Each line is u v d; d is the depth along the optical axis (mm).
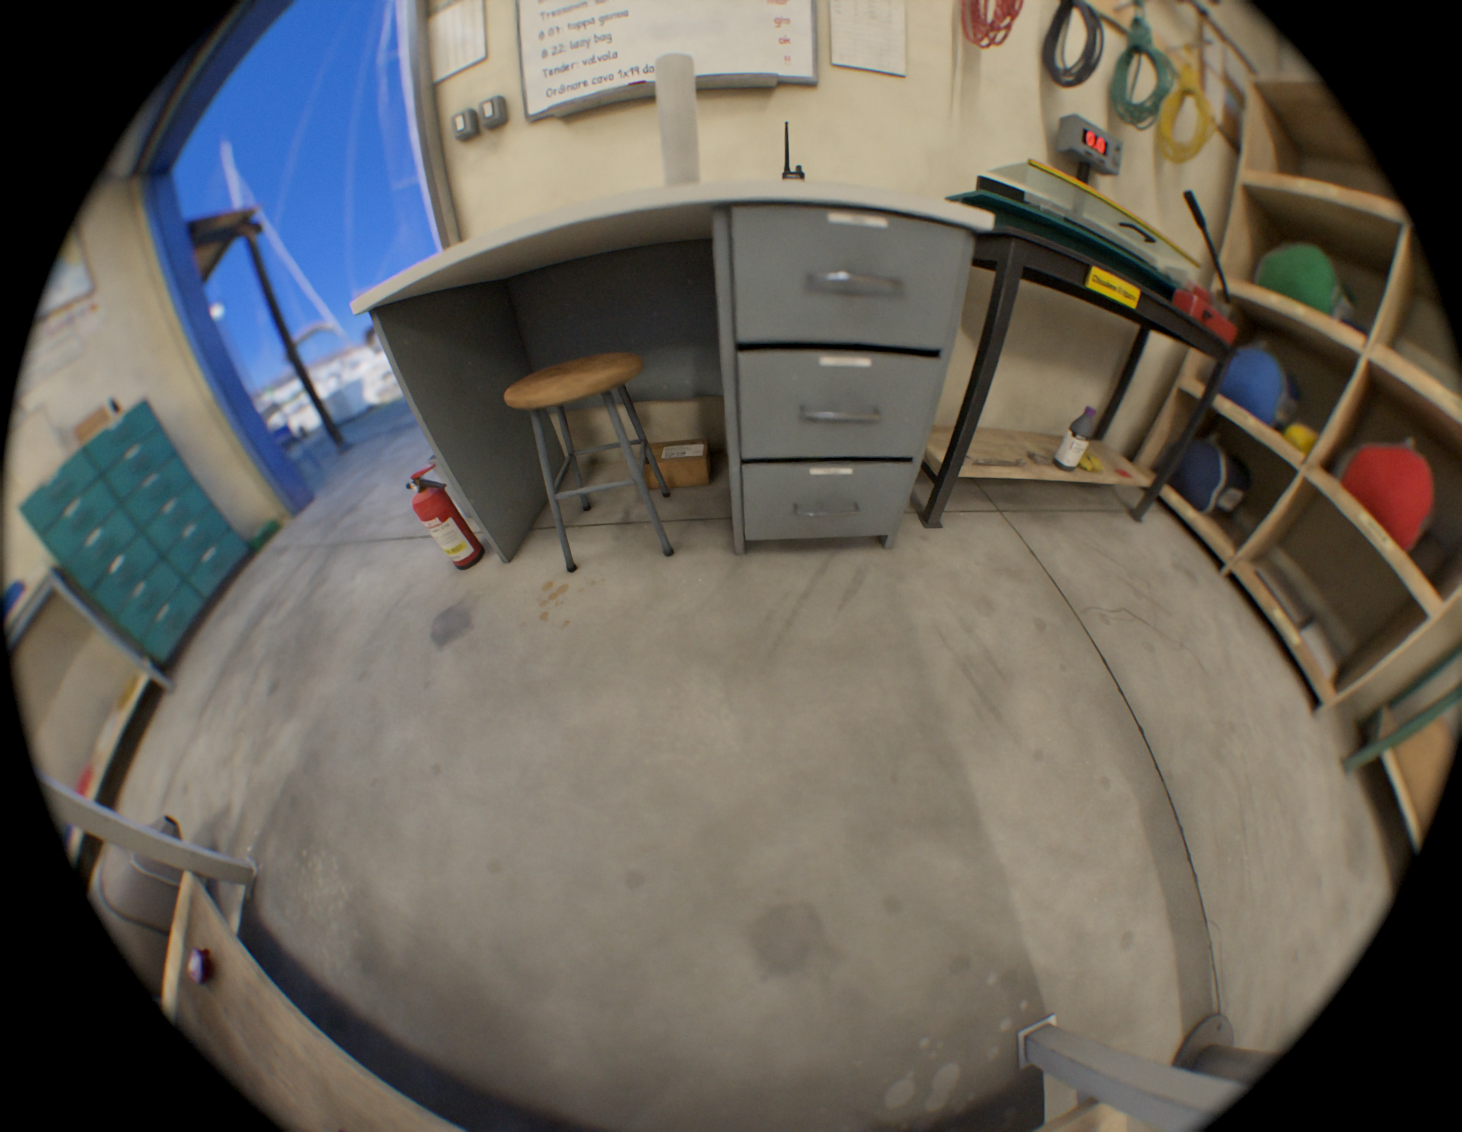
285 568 894
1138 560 761
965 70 332
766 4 260
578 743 528
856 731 535
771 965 279
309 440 3271
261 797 264
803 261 405
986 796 419
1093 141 317
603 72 379
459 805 416
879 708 562
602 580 818
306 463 2190
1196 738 347
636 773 494
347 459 1882
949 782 449
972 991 200
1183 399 790
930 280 409
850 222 360
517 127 451
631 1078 137
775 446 630
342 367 4794
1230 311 313
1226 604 560
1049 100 315
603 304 833
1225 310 327
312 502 1379
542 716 561
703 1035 200
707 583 801
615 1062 154
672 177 360
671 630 708
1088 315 783
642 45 336
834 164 601
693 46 352
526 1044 147
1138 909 184
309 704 485
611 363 648
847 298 441
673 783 484
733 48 360
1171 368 822
